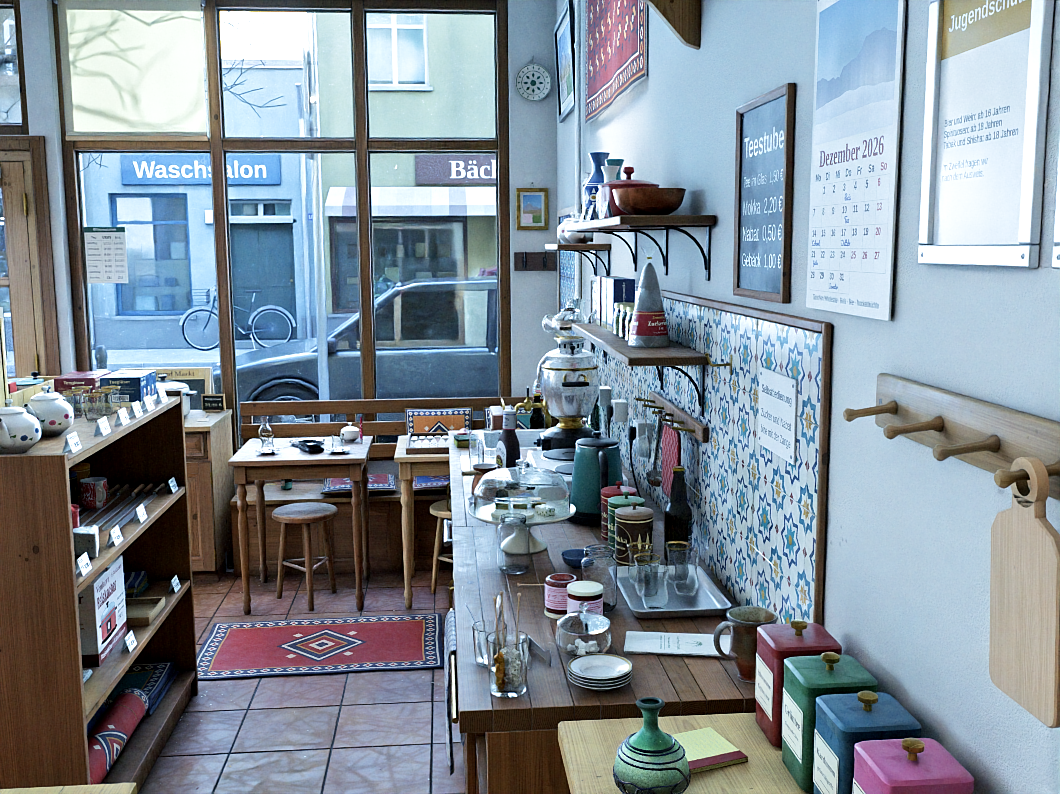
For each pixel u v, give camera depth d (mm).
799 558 1832
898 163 1430
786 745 1521
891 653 1482
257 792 3223
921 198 1337
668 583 2360
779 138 1906
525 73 5509
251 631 4563
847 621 1643
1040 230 1092
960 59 1246
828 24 1655
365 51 5534
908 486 1418
